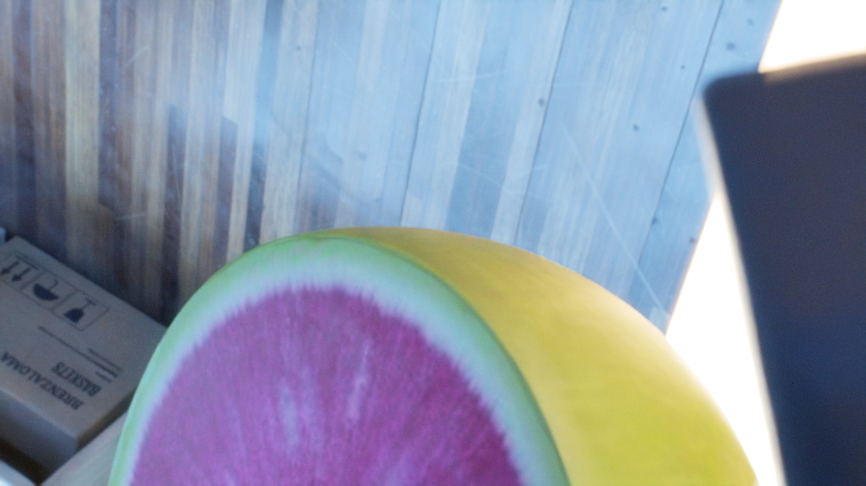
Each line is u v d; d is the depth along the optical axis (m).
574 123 1.752
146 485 0.176
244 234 2.174
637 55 1.658
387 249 0.145
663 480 0.132
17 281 2.420
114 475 0.182
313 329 0.154
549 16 1.695
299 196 2.070
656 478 0.131
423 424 0.141
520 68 1.754
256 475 0.160
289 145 2.030
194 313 0.170
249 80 2.010
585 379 0.134
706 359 0.498
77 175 2.321
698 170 1.690
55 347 2.335
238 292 0.164
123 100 2.172
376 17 1.835
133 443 0.179
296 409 0.155
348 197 2.019
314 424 0.153
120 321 2.388
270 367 0.159
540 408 0.130
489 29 1.750
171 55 2.069
